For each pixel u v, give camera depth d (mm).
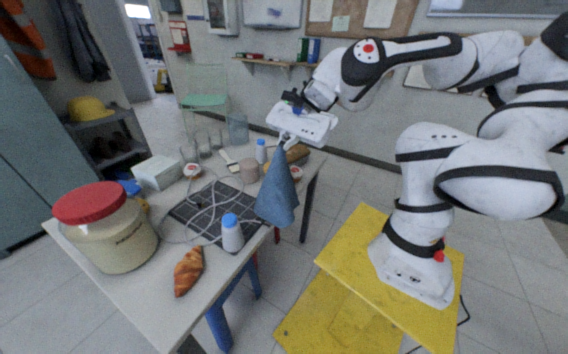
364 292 499
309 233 1483
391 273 527
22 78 1024
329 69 507
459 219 1672
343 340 924
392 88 1817
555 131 329
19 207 1190
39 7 1255
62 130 1237
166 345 380
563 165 1518
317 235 1471
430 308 476
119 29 3171
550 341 1009
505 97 476
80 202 400
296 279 1202
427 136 387
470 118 1650
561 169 1534
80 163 1367
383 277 523
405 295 498
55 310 1017
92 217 382
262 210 609
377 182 2043
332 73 507
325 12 1767
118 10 3082
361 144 2233
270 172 554
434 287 475
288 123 528
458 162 337
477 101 1577
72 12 1274
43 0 1259
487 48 432
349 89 469
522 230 1605
